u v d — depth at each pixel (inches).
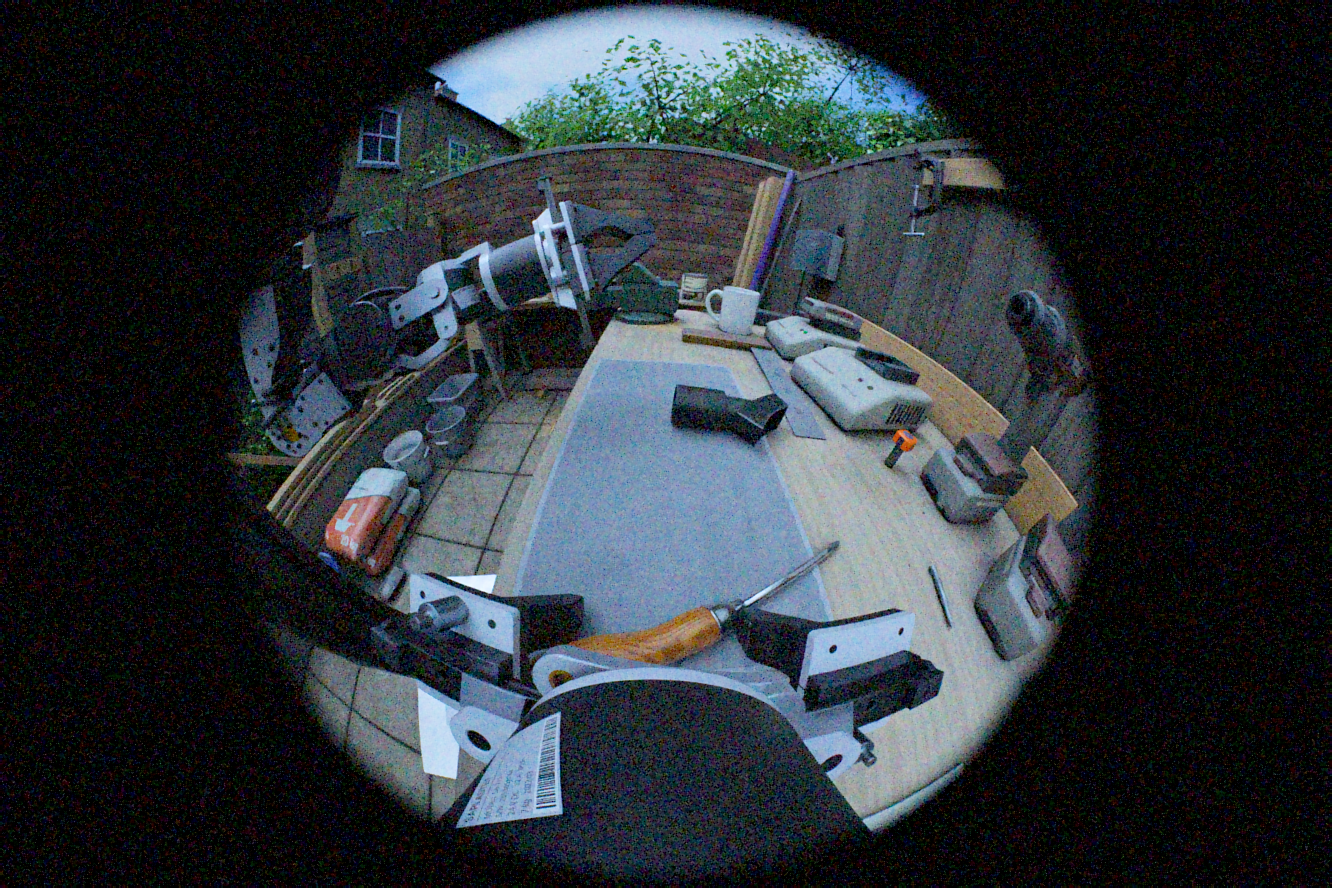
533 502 7.28
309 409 4.31
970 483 6.28
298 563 2.61
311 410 4.39
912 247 13.42
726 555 6.45
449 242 55.90
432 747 7.13
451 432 49.50
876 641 2.07
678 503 7.65
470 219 52.62
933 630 4.19
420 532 38.26
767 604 5.44
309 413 4.37
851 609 5.19
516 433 62.60
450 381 63.49
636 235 7.53
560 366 90.12
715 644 4.74
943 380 12.55
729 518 7.35
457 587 2.49
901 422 11.14
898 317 17.44
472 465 52.99
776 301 43.14
